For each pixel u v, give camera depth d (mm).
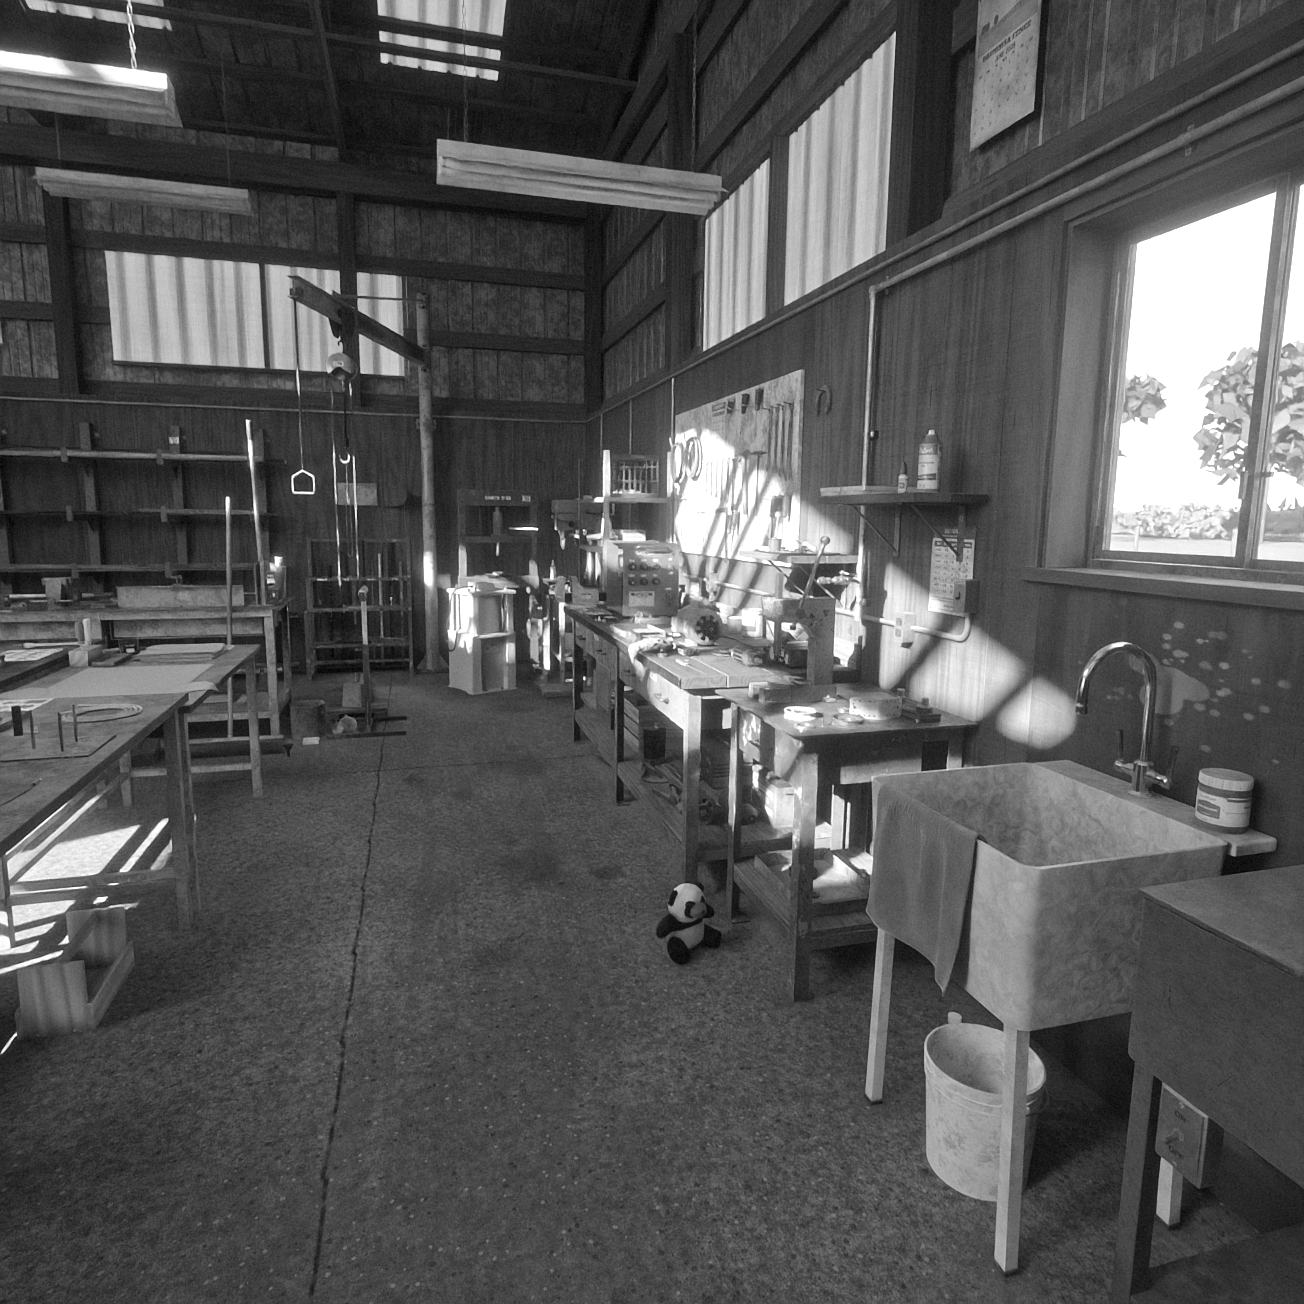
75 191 5434
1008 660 2413
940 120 2837
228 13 6074
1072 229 2136
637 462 5768
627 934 2956
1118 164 1992
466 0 6118
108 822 3959
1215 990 1192
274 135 7169
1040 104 2485
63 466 6970
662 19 6016
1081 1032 2185
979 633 2534
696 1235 1722
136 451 6855
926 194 2862
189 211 7120
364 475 7630
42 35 6125
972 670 2571
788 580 3820
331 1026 2408
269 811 4128
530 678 7545
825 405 3431
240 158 6982
